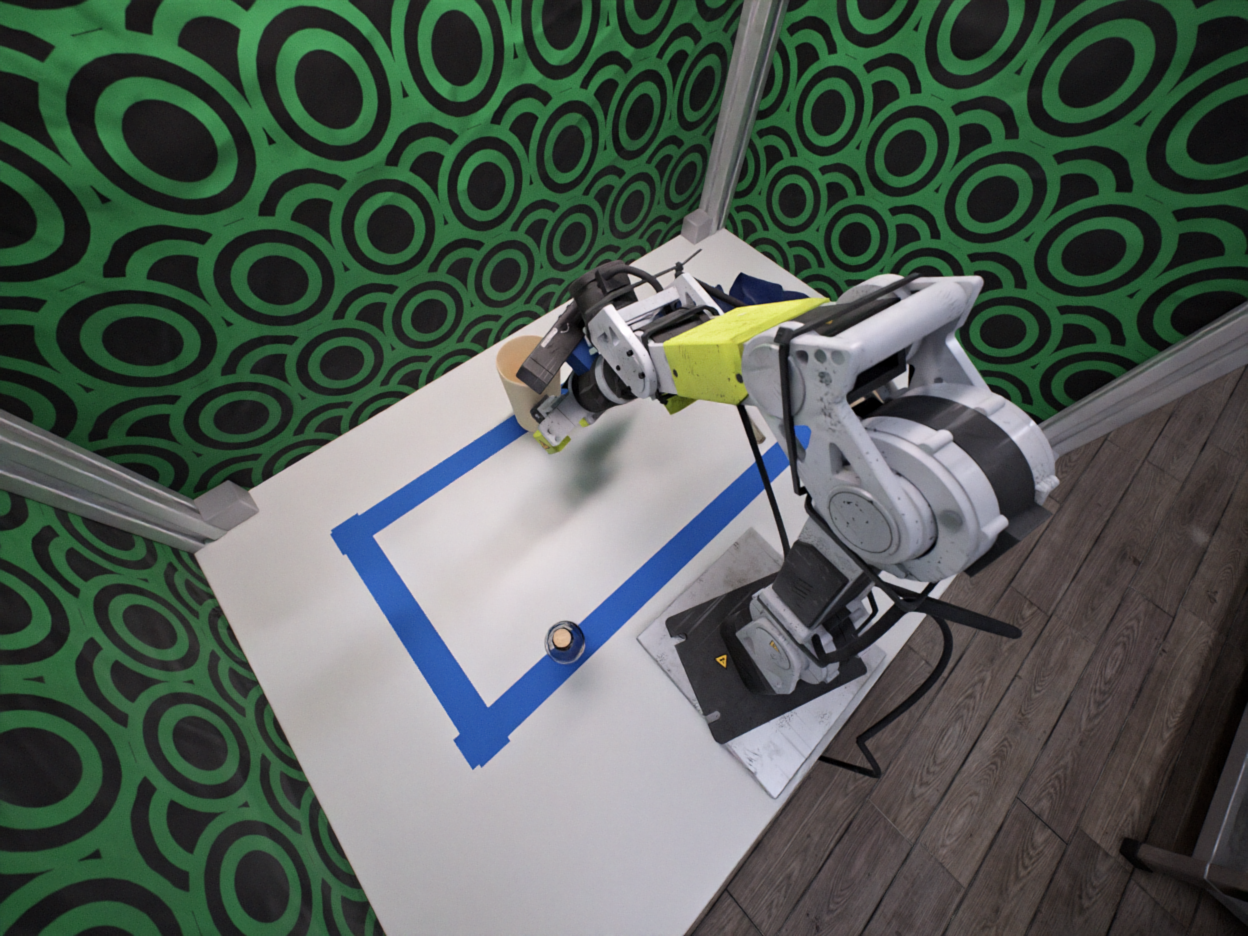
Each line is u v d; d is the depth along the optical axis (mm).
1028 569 1422
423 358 595
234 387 453
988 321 584
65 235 305
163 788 299
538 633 490
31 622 297
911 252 604
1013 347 580
